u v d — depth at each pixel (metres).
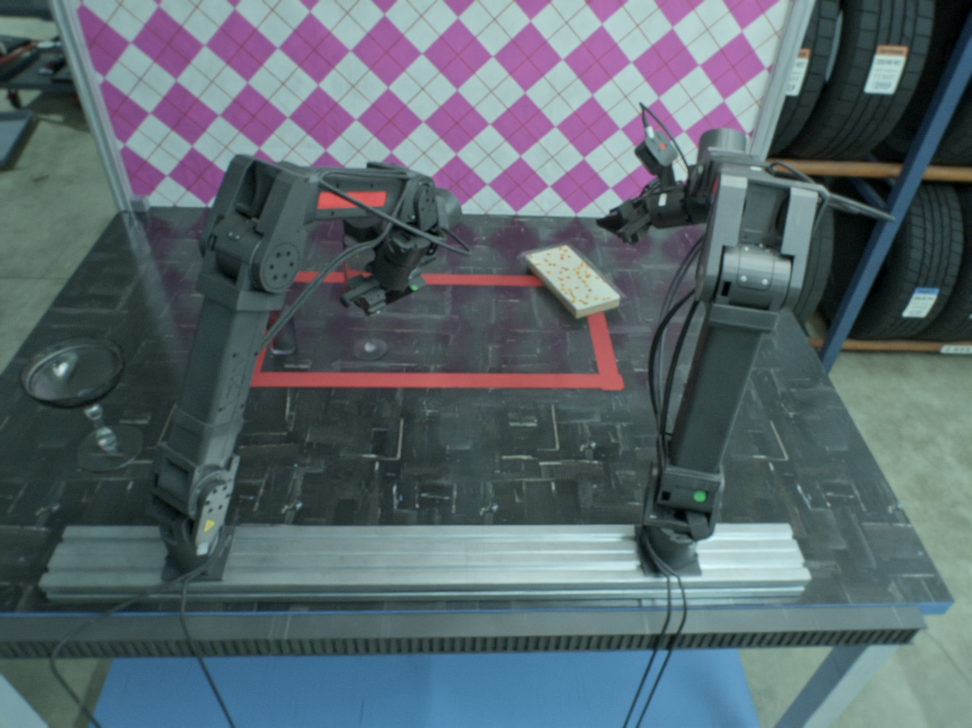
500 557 0.853
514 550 0.861
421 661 1.482
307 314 1.247
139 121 1.375
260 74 1.328
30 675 1.640
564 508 0.962
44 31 4.927
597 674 1.482
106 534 0.845
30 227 3.055
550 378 1.156
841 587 0.893
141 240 1.393
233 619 0.820
